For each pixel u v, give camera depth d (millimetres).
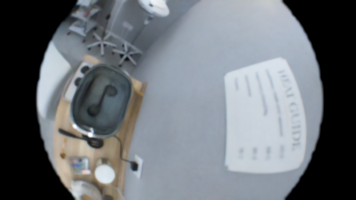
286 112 95
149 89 552
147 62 956
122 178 376
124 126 514
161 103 380
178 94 319
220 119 183
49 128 388
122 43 1367
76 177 208
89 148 339
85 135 274
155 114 382
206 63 276
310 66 54
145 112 467
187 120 246
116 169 412
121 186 356
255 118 133
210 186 136
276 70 123
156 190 217
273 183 66
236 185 108
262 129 118
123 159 406
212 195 124
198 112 231
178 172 199
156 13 384
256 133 123
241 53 196
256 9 181
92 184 256
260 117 127
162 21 1027
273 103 116
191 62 338
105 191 306
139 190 270
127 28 1116
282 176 60
